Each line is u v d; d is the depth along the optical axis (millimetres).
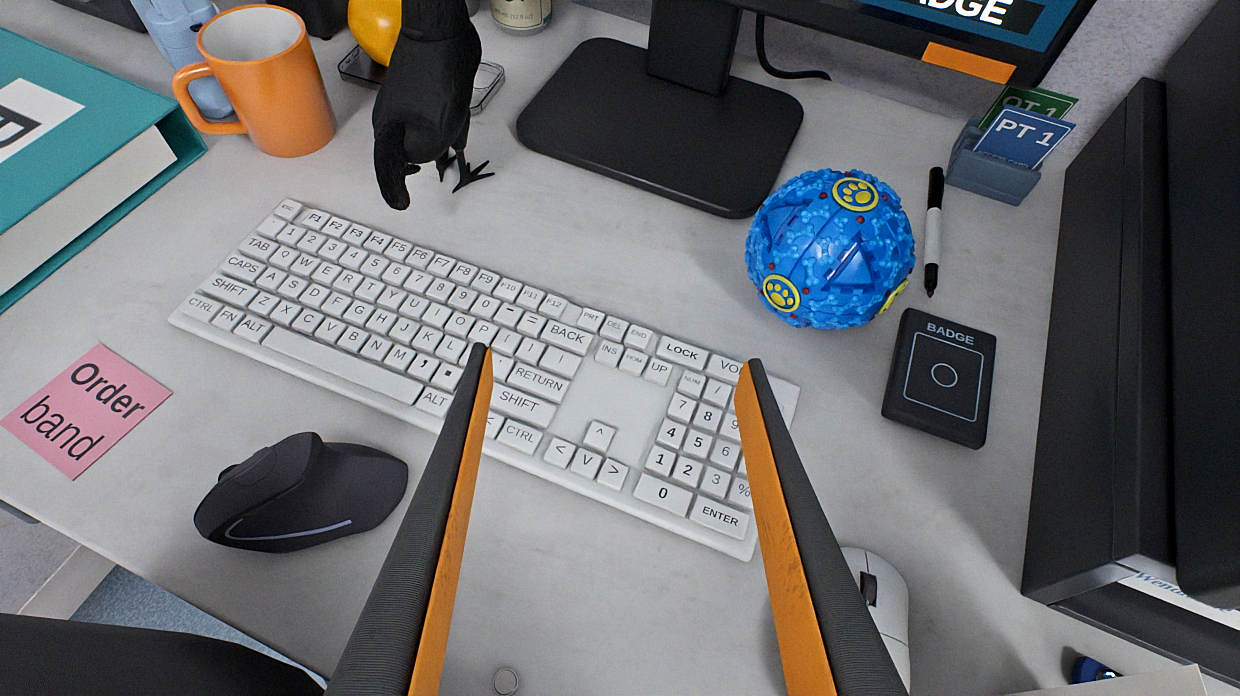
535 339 474
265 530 381
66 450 422
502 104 628
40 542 966
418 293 487
